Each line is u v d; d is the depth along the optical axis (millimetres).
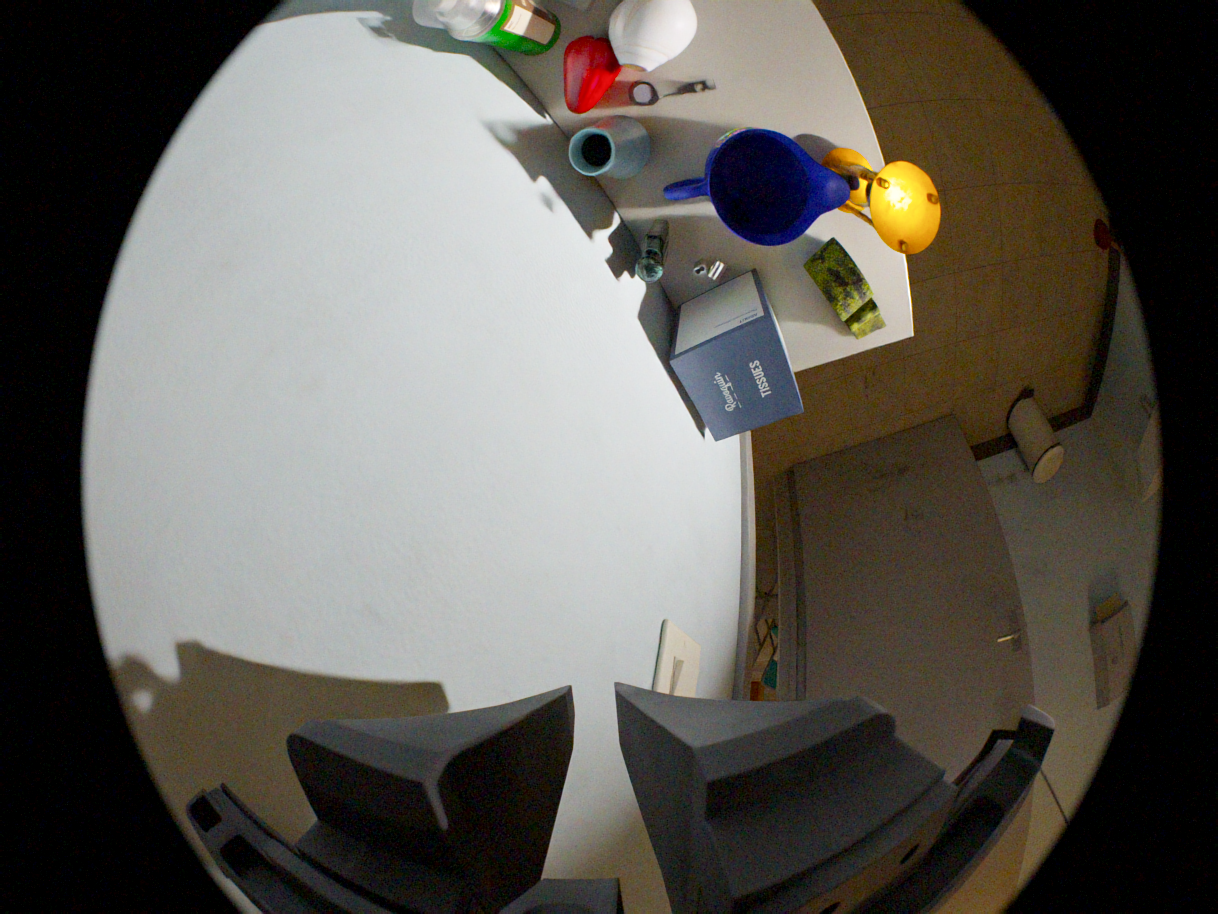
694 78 202
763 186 272
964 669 616
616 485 229
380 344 107
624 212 335
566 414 200
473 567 129
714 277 362
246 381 57
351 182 88
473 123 159
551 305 206
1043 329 535
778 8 110
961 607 733
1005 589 608
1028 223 330
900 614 911
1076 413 562
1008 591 594
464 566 126
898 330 332
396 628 95
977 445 1120
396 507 106
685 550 301
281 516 67
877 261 283
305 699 59
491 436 151
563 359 207
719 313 332
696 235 339
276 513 66
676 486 310
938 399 1080
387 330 110
